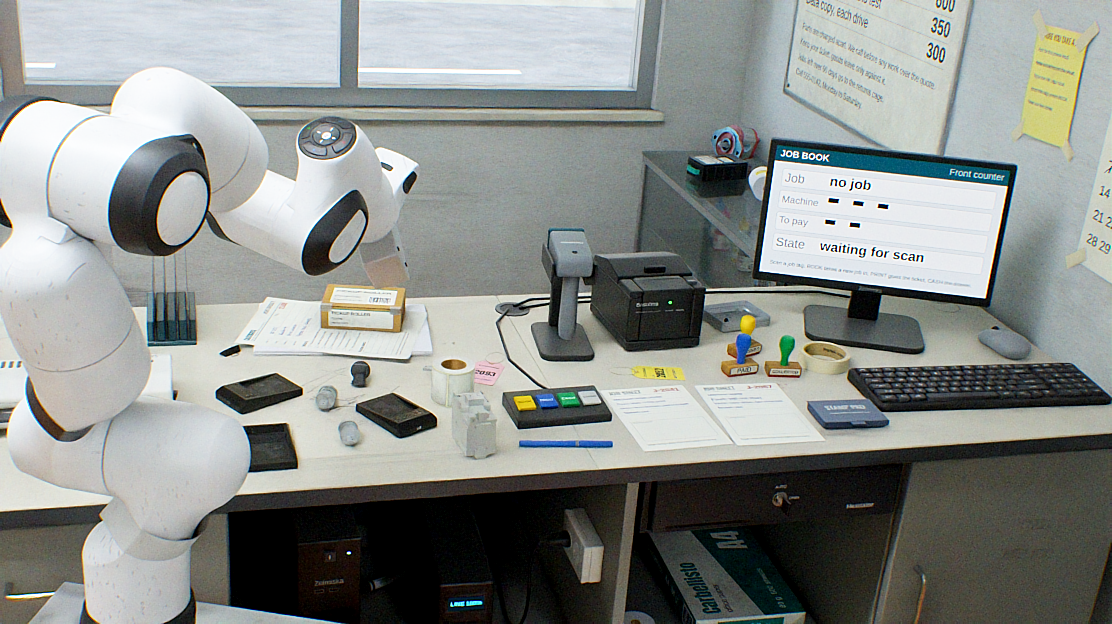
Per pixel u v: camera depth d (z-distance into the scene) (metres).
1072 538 2.275
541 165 3.796
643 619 2.290
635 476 1.970
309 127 1.532
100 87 3.421
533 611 2.389
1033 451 2.157
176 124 1.213
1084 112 2.417
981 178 2.376
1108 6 2.345
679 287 2.327
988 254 2.415
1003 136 2.657
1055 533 2.259
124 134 1.150
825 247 2.455
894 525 2.178
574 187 3.850
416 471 1.900
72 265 1.150
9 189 1.163
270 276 3.716
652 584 2.532
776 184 2.433
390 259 1.682
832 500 2.096
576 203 3.872
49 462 1.334
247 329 2.285
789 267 2.476
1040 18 2.525
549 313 2.386
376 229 1.640
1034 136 2.549
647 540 2.610
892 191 2.406
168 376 1.970
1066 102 2.461
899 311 2.624
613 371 2.264
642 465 1.969
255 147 1.319
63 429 1.276
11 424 1.357
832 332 2.466
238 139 1.286
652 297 2.309
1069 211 2.469
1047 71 2.511
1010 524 2.223
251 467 1.858
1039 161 2.549
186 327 2.226
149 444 1.324
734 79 3.846
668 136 3.864
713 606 2.389
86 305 1.167
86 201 1.133
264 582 2.411
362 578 2.445
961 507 2.179
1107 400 2.281
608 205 3.902
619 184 3.884
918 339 2.465
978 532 2.212
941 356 2.430
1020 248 2.618
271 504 1.828
